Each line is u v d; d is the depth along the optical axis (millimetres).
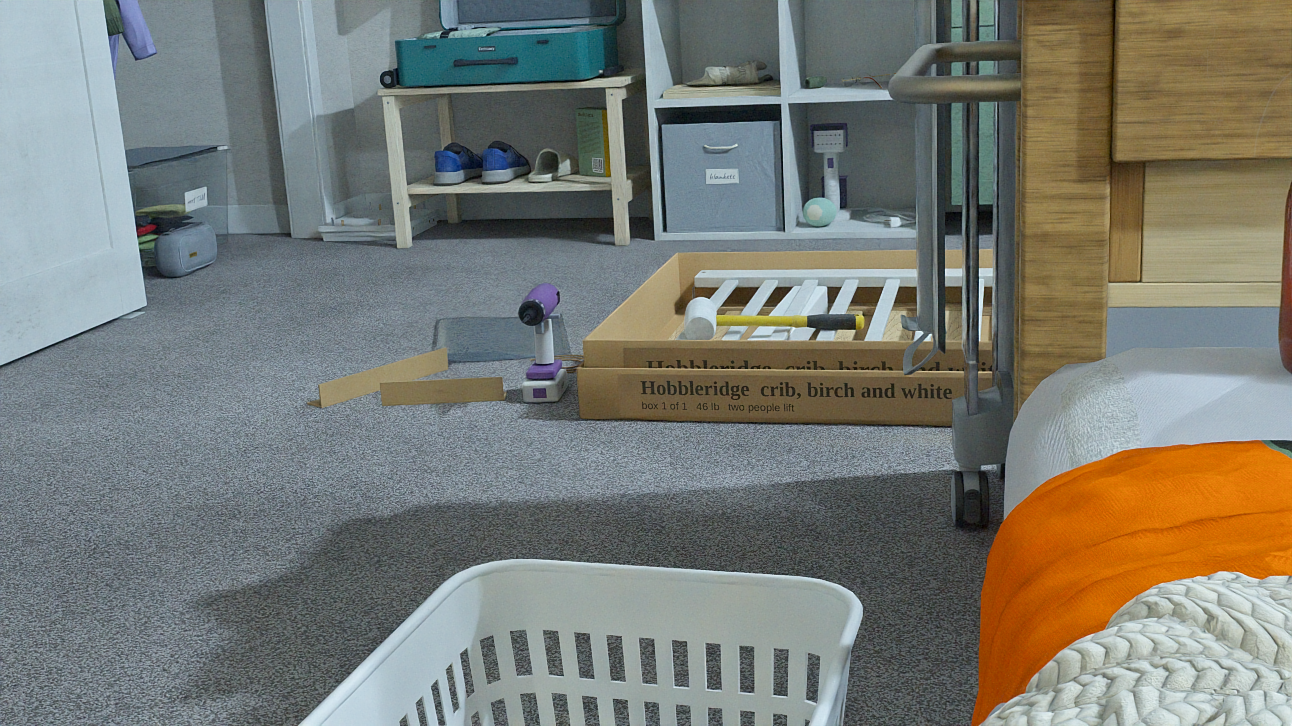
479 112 4504
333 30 4453
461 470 2239
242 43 4412
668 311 3052
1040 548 374
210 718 1515
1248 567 327
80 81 3275
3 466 2386
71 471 2340
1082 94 661
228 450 2402
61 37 3208
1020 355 699
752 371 2369
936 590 1721
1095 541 363
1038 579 362
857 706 1464
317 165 4355
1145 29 641
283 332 3213
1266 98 636
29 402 2762
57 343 3230
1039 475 463
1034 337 694
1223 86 639
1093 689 252
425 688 1157
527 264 3822
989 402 1867
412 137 4576
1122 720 241
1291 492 369
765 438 2308
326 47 4408
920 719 1432
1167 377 499
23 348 3078
